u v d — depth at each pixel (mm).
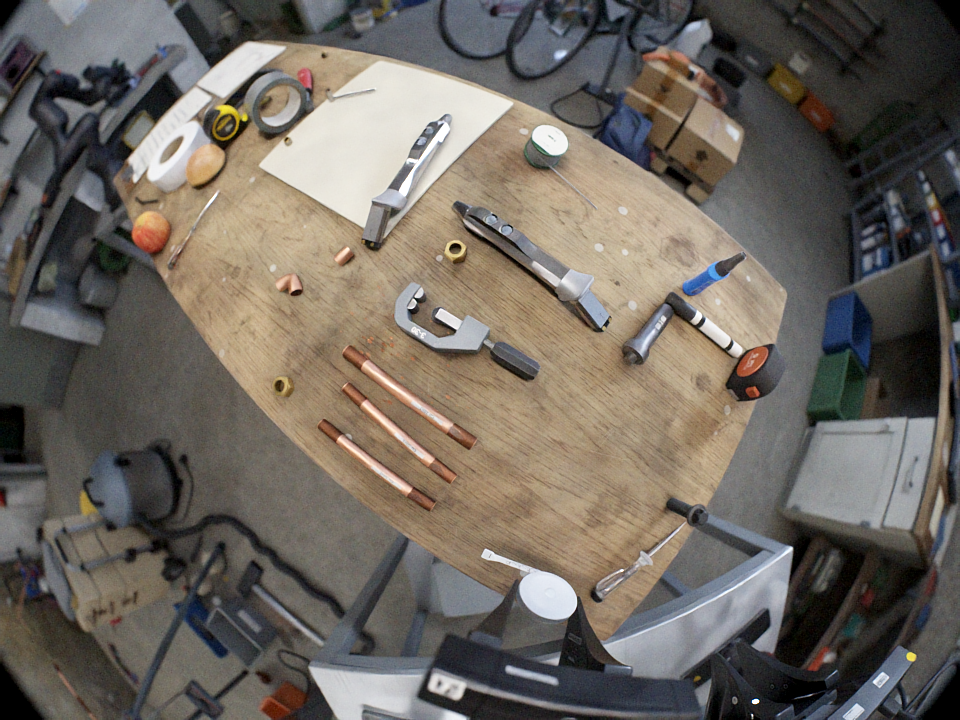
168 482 965
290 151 421
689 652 299
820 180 1435
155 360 1162
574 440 349
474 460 345
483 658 94
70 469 992
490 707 75
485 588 796
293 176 410
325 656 330
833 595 608
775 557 331
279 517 1050
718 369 363
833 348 1108
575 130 431
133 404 1115
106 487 628
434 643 959
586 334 371
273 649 906
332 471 341
